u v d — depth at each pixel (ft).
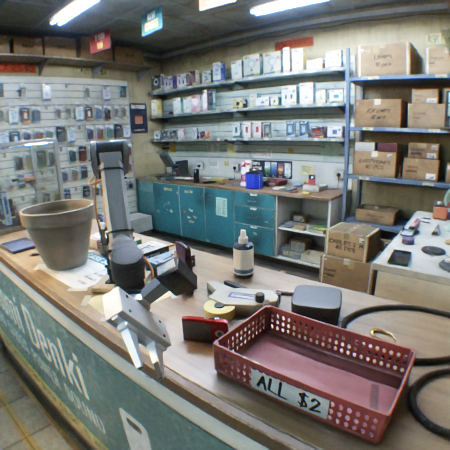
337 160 10.451
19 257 3.817
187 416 1.955
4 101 9.669
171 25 10.517
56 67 10.847
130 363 2.109
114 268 1.806
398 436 1.321
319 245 11.614
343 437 1.363
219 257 3.745
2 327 5.607
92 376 2.834
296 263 10.565
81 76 11.676
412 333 2.134
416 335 2.106
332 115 10.172
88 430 3.620
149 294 1.852
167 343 1.812
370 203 10.153
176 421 2.029
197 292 2.921
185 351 2.093
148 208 14.441
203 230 12.577
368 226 8.755
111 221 2.194
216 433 1.800
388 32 8.434
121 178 2.303
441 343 1.981
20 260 3.717
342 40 9.350
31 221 3.098
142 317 1.727
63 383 3.649
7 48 8.655
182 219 13.185
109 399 2.727
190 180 13.004
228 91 12.502
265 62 10.465
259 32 10.935
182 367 1.934
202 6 6.748
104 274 3.323
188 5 8.758
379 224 9.025
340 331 1.912
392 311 2.447
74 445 4.160
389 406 1.507
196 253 3.887
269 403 1.623
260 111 11.802
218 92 12.812
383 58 7.747
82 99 11.853
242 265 3.140
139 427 2.480
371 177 8.646
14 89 9.835
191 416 1.924
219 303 2.522
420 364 1.808
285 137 11.068
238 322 2.427
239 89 12.124
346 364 1.877
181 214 13.153
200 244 13.178
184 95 13.926
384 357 1.897
